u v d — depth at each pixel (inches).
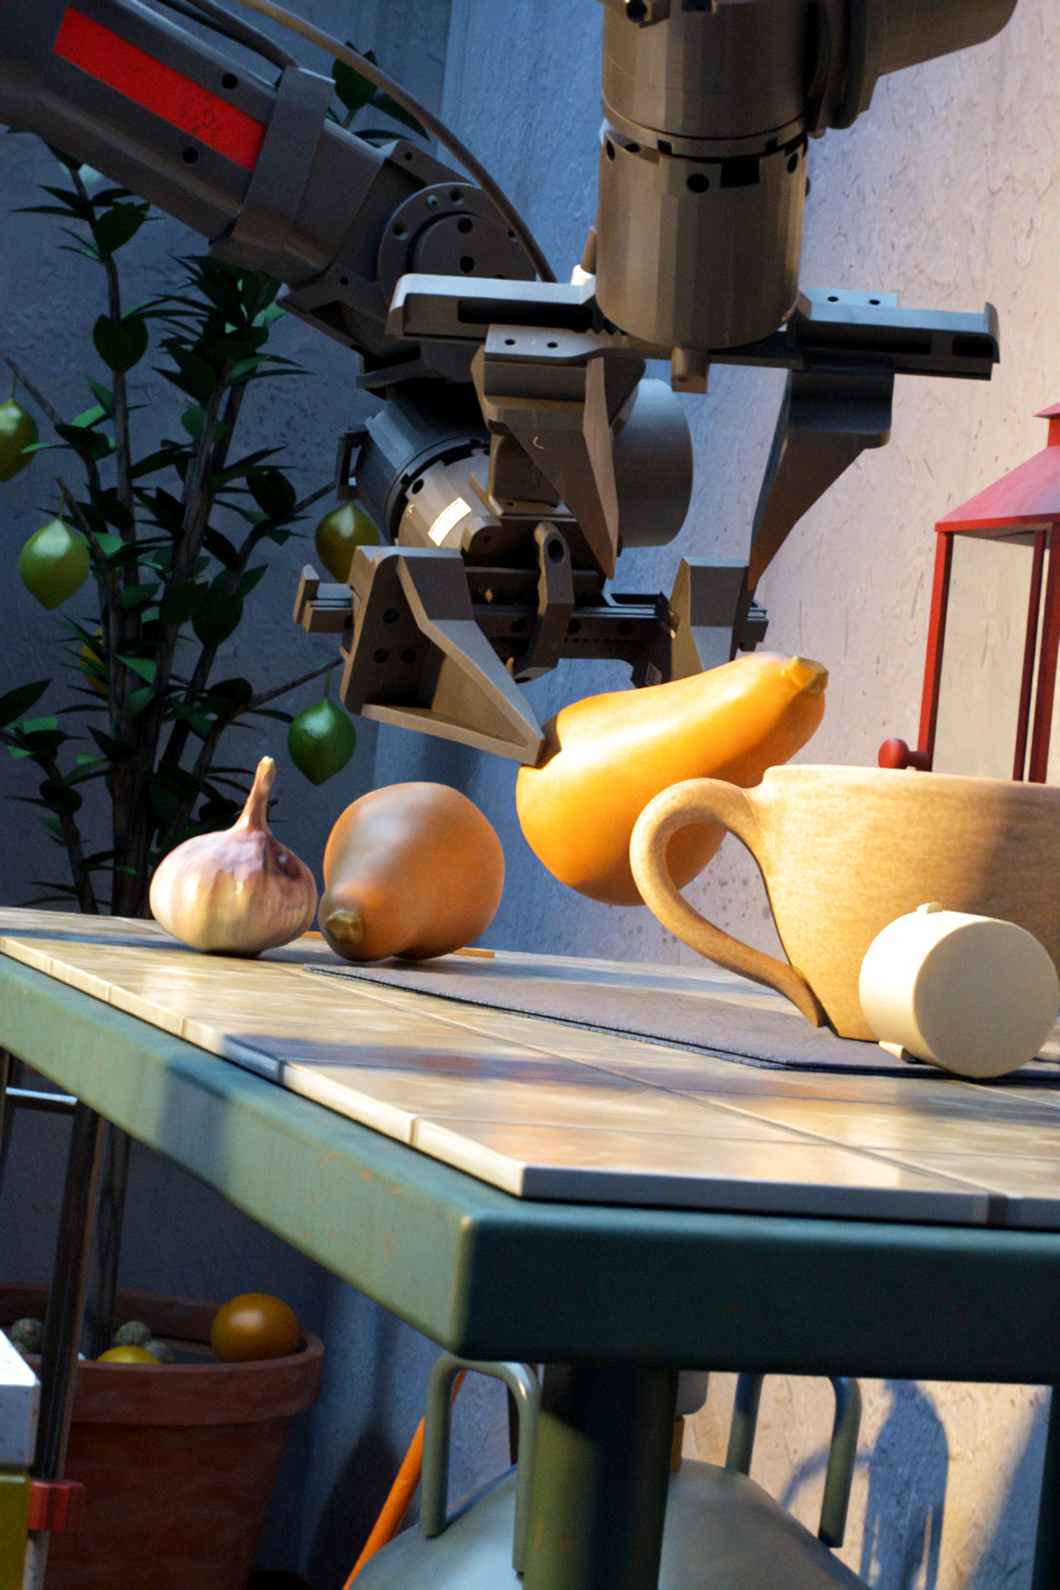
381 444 45.55
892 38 33.77
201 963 40.97
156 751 108.05
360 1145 22.42
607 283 35.28
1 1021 38.82
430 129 41.86
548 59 108.39
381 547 41.73
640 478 46.06
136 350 106.57
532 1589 21.03
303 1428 121.22
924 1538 69.03
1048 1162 23.61
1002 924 31.83
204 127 43.64
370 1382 113.74
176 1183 119.62
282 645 120.44
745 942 82.82
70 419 117.91
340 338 46.52
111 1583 102.10
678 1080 28.45
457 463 44.40
